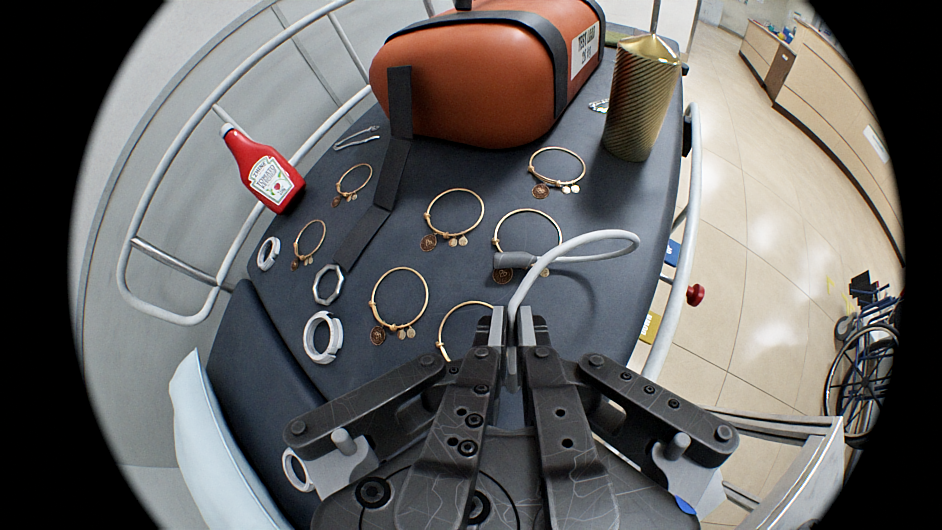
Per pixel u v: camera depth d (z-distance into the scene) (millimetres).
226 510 74
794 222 672
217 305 381
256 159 260
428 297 229
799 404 376
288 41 268
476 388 60
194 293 312
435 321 219
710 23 2255
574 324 195
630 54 138
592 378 68
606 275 205
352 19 349
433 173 291
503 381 95
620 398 58
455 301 222
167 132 142
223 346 269
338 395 206
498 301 215
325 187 336
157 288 210
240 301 294
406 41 206
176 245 245
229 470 122
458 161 291
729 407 532
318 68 374
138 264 153
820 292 495
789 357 489
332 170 351
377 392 64
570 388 58
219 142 266
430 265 241
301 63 331
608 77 326
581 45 227
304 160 483
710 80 1235
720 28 2251
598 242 217
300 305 258
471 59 179
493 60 176
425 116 270
